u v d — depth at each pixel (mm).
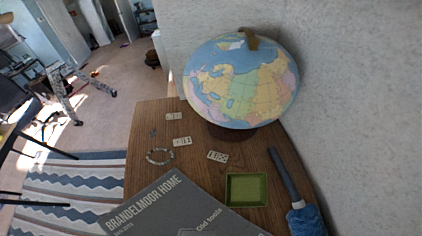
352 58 139
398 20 62
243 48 162
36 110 1007
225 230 192
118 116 1432
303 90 269
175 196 230
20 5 876
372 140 125
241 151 335
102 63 2474
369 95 127
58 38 1780
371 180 118
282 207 231
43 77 1249
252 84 161
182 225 190
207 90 183
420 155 63
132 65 2236
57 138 1221
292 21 233
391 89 95
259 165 306
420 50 54
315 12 168
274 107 180
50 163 987
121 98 1639
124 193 263
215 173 300
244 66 159
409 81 73
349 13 113
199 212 213
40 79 1219
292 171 287
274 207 234
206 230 188
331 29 155
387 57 90
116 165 1037
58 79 967
